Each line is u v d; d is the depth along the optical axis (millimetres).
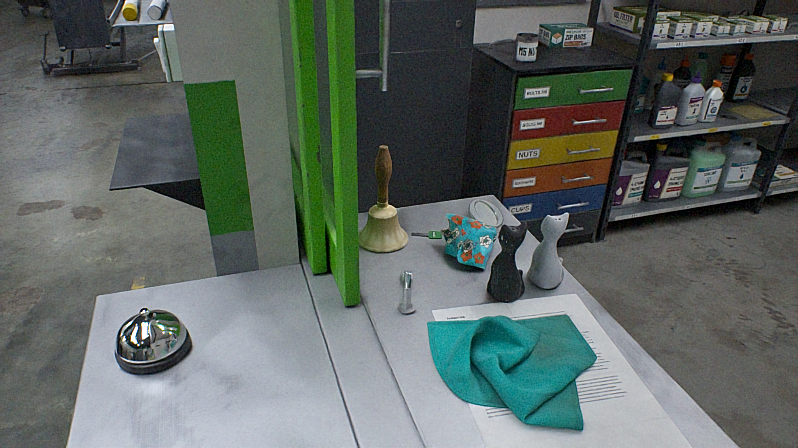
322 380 661
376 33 2095
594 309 782
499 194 2416
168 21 722
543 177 2423
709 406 1884
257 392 643
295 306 775
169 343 666
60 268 2474
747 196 2924
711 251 2695
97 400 628
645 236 2800
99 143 3640
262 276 832
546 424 603
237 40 685
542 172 2408
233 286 810
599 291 2411
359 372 673
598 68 2235
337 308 773
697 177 2812
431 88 2271
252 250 832
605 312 777
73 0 4523
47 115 4048
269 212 811
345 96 624
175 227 2783
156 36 6123
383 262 868
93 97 4396
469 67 2277
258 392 643
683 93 2569
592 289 2422
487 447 586
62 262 2512
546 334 734
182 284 811
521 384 652
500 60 2241
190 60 679
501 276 776
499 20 2463
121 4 803
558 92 2237
